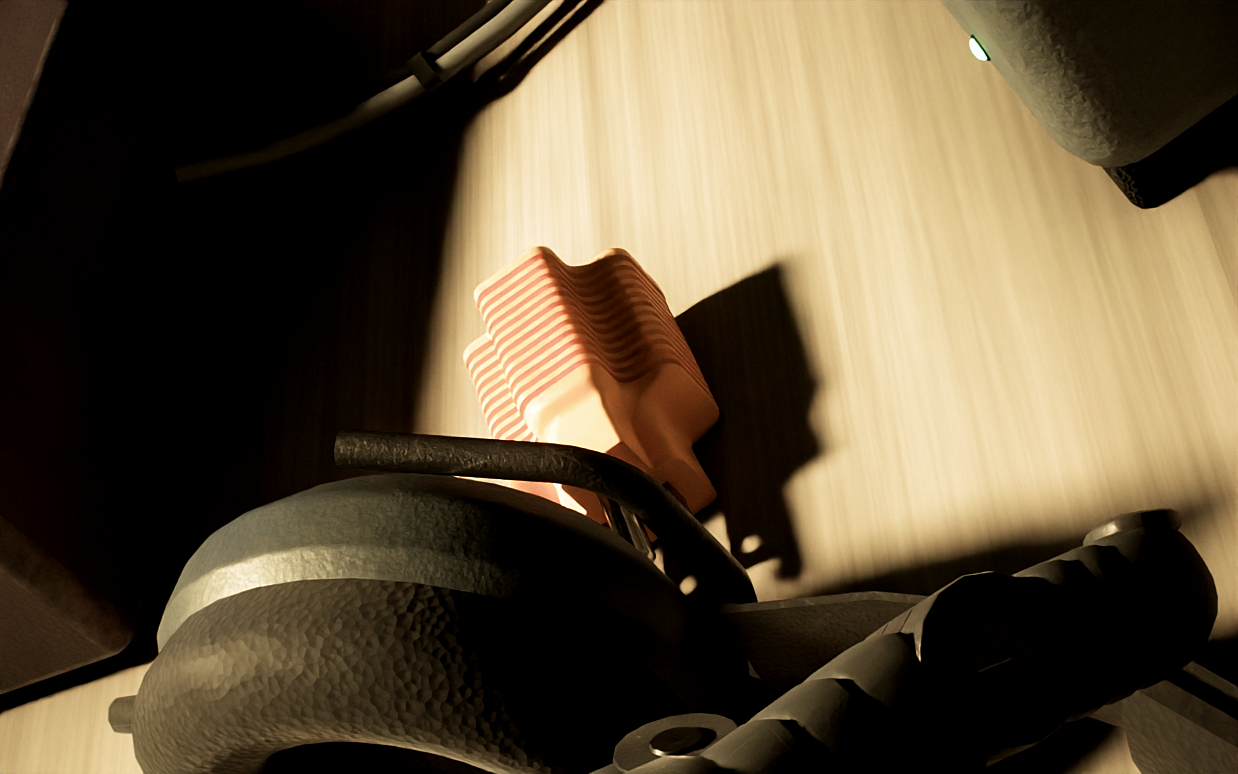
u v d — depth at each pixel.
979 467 0.360
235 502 0.471
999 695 0.205
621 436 0.374
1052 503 0.347
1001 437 0.361
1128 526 0.220
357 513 0.311
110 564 0.449
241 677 0.303
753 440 0.394
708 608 0.322
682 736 0.244
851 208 0.417
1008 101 0.410
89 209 0.479
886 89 0.432
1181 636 0.216
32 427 0.441
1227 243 0.359
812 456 0.383
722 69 0.467
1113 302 0.365
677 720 0.249
